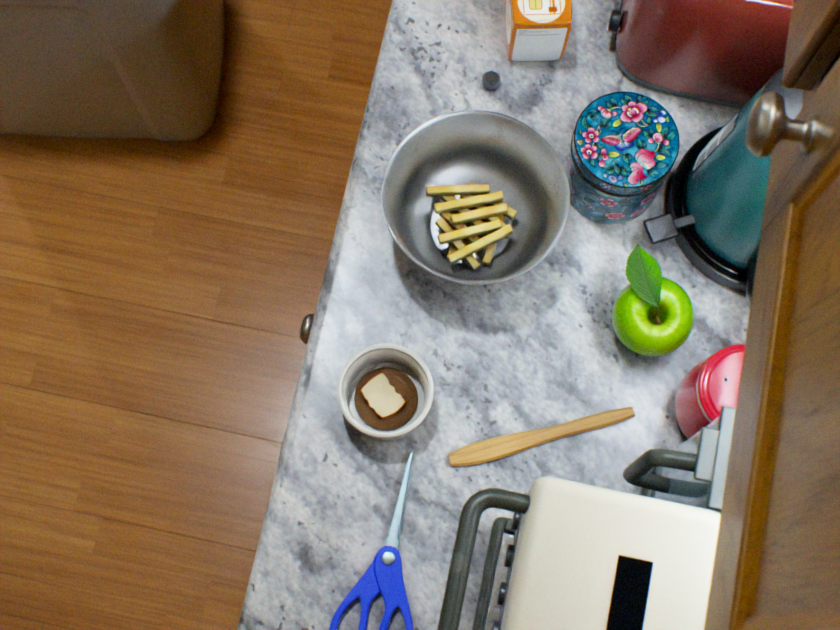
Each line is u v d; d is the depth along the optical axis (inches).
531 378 45.33
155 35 71.23
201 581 78.49
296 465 44.40
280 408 81.64
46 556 78.90
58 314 83.43
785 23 41.92
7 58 74.80
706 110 48.37
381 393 44.61
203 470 80.48
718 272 45.56
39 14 69.07
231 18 89.74
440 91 48.57
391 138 48.00
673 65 46.13
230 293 83.86
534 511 31.84
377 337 45.76
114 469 80.48
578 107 48.39
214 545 79.13
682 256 46.67
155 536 79.28
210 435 81.13
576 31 49.33
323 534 43.73
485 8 49.61
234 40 89.24
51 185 86.05
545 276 46.44
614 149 43.69
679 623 30.98
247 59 88.81
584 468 44.41
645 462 35.95
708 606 24.34
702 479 33.60
